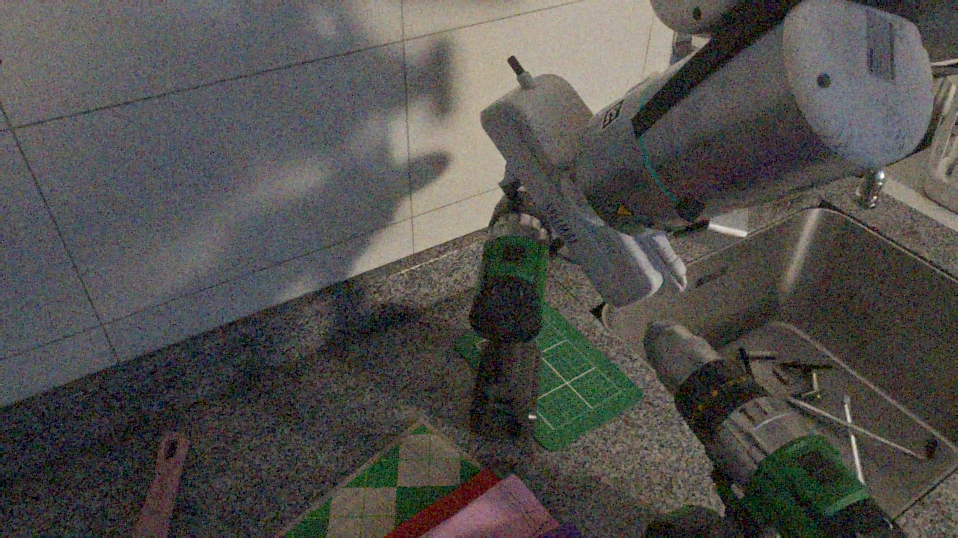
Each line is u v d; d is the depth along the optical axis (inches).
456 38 26.65
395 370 30.23
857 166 13.44
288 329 29.18
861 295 40.51
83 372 25.99
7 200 21.17
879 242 38.64
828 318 42.83
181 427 27.74
